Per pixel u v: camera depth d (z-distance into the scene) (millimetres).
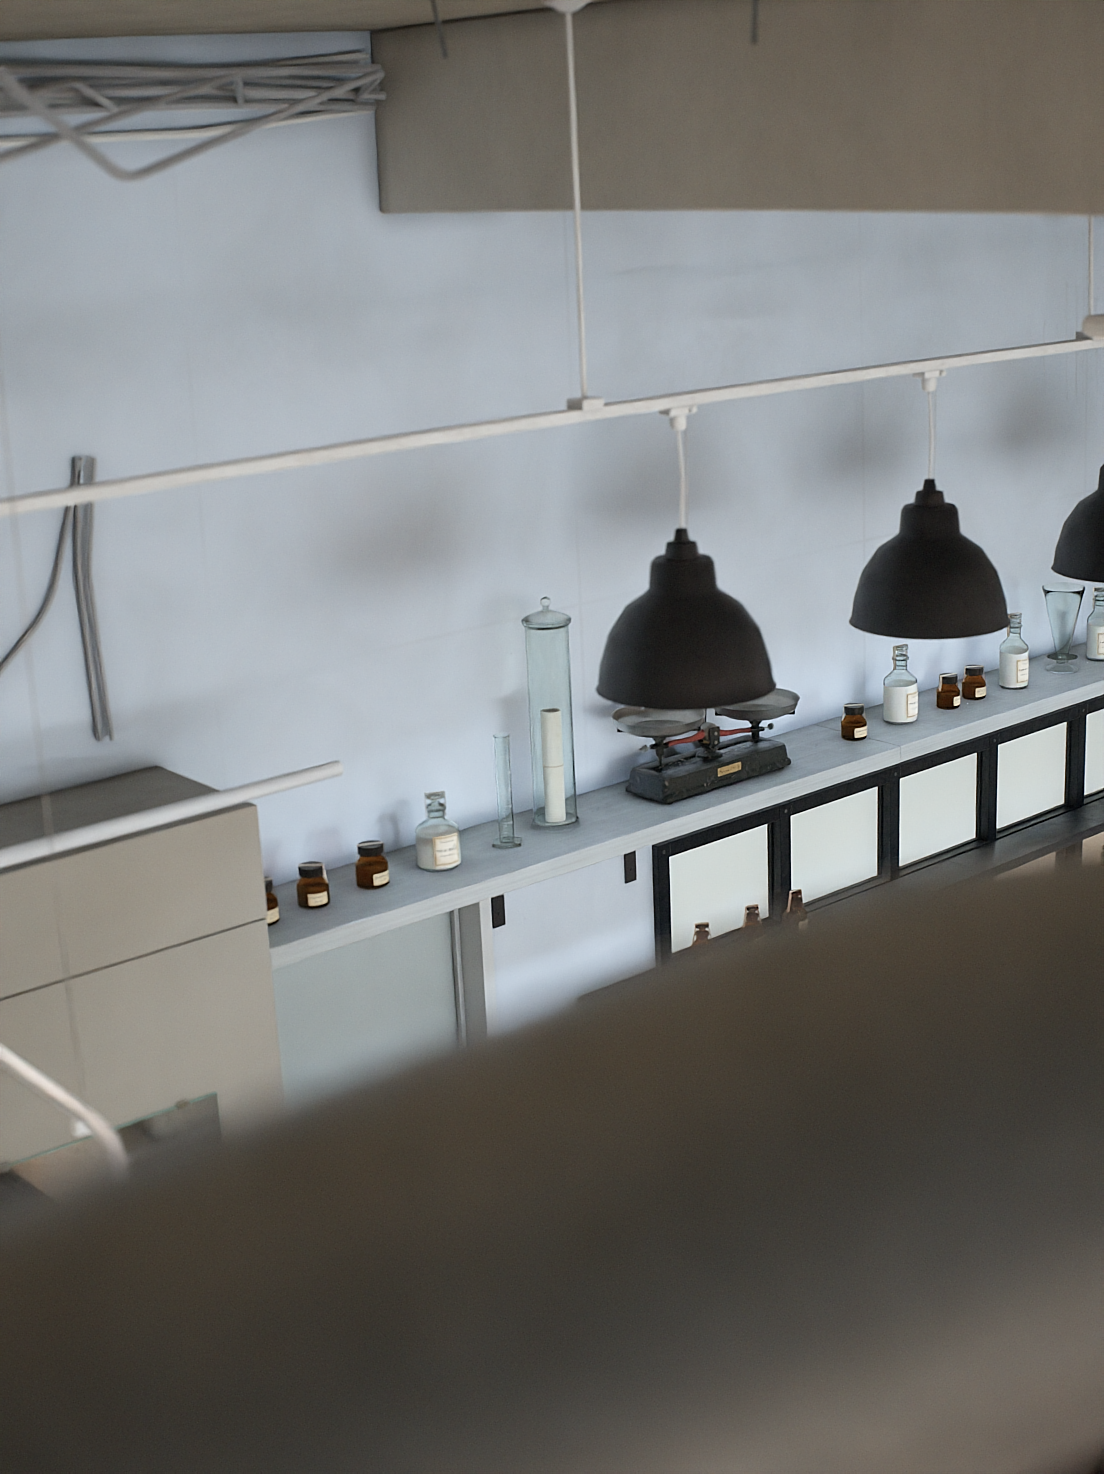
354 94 3685
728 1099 530
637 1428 464
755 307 4561
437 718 4210
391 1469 429
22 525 3532
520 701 4344
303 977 4226
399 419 4003
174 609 3763
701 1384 477
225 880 3532
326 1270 455
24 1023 3328
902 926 613
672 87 3207
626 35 3258
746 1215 505
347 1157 490
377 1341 444
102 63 3444
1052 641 5518
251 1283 447
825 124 2984
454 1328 454
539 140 3479
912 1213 527
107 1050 3442
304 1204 471
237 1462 415
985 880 647
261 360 3776
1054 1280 552
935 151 2840
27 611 3571
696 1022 557
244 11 3089
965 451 5128
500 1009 4479
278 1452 420
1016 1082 568
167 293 3622
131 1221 460
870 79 2898
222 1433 417
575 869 4155
